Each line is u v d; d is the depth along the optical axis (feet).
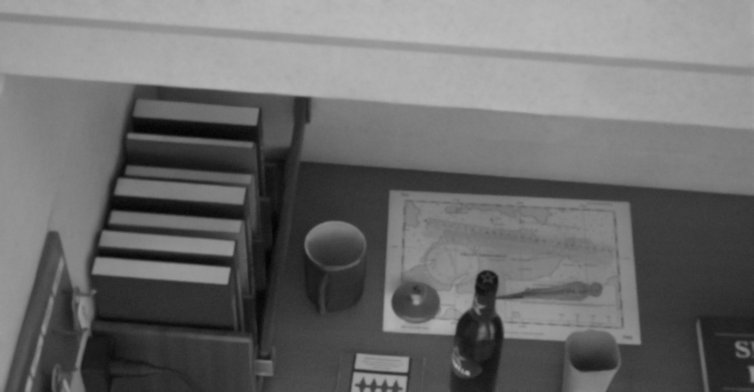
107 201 5.442
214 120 5.621
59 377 4.569
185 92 6.269
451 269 6.216
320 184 6.495
